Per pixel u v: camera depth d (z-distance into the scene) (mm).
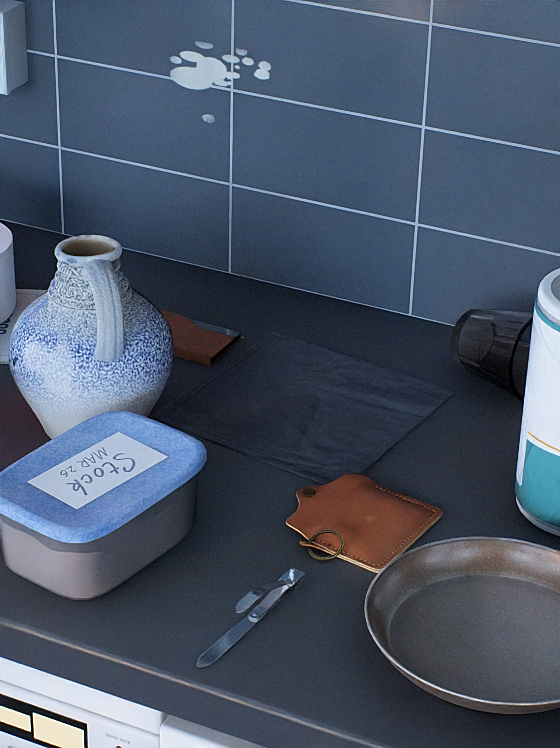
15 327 1551
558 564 1400
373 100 1715
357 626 1358
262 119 1779
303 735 1269
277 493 1517
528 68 1630
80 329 1509
